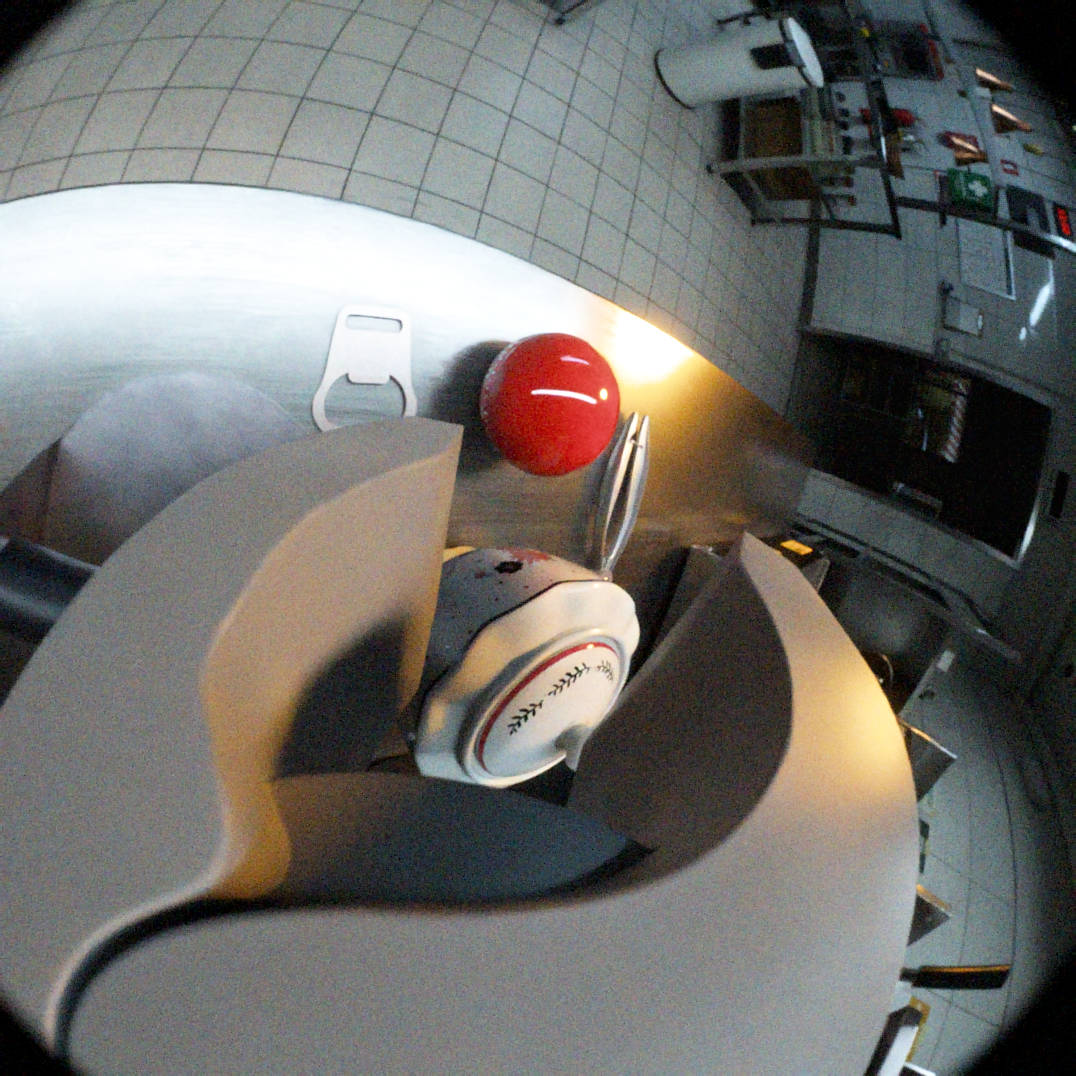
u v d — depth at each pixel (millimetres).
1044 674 835
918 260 1364
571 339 157
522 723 134
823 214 1853
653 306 1409
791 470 517
